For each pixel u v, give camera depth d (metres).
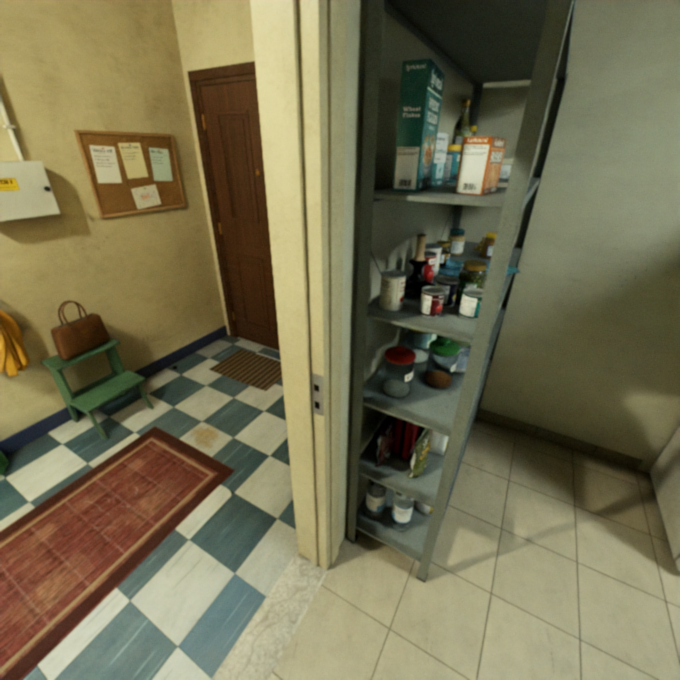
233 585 1.440
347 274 0.959
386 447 1.353
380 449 1.348
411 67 0.764
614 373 1.844
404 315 1.021
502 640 1.279
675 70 1.289
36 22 1.686
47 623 1.303
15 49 1.648
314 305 0.886
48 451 2.069
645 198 1.488
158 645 1.255
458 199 0.769
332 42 0.634
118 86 2.076
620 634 1.293
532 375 2.075
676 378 1.710
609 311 1.736
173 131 2.449
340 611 1.361
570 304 1.812
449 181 1.158
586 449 2.090
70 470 1.948
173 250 2.691
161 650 1.242
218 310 3.263
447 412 1.147
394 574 1.486
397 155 0.857
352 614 1.353
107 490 1.834
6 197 1.699
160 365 2.836
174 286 2.780
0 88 1.639
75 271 2.131
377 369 1.417
